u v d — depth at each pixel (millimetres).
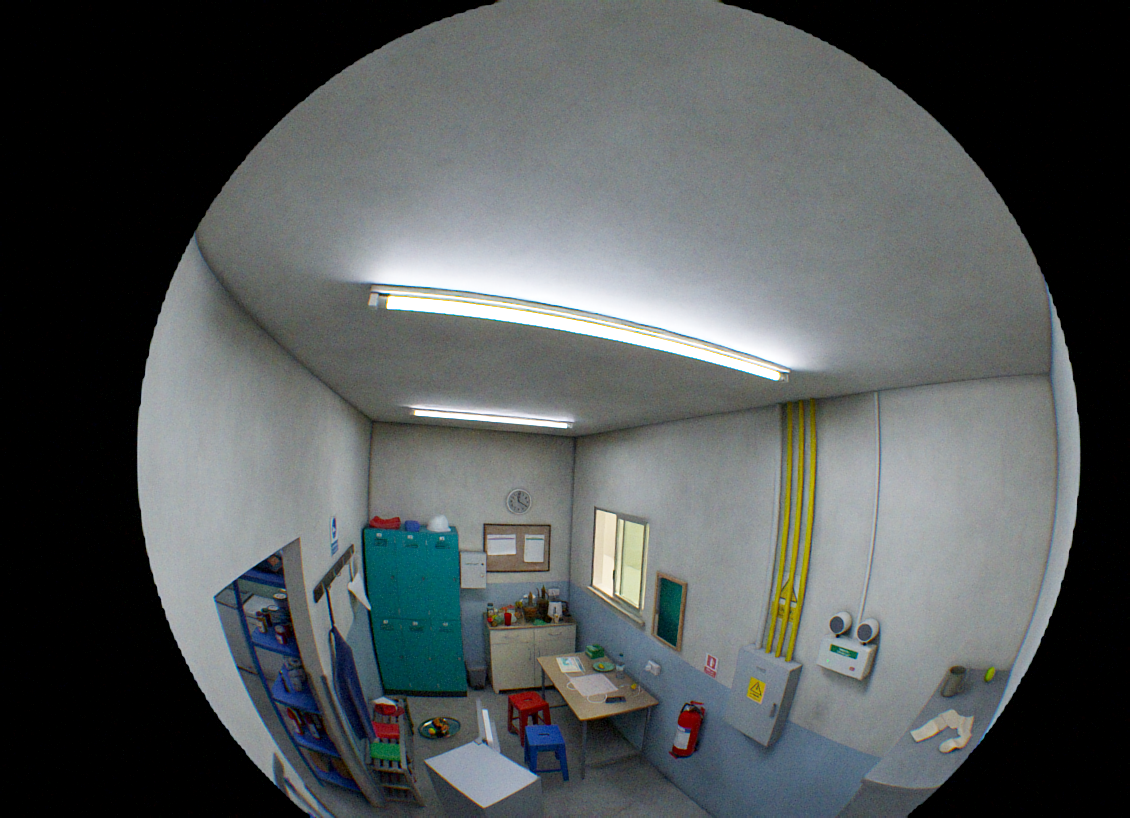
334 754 1215
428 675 3064
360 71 93
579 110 275
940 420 1017
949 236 303
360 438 2811
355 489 2686
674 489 2586
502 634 3461
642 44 163
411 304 714
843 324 764
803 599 1556
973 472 867
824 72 128
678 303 797
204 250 221
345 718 1358
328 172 277
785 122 244
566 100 257
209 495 515
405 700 2463
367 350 1130
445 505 3667
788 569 1670
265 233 339
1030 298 245
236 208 203
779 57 135
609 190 430
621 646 3054
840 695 1224
